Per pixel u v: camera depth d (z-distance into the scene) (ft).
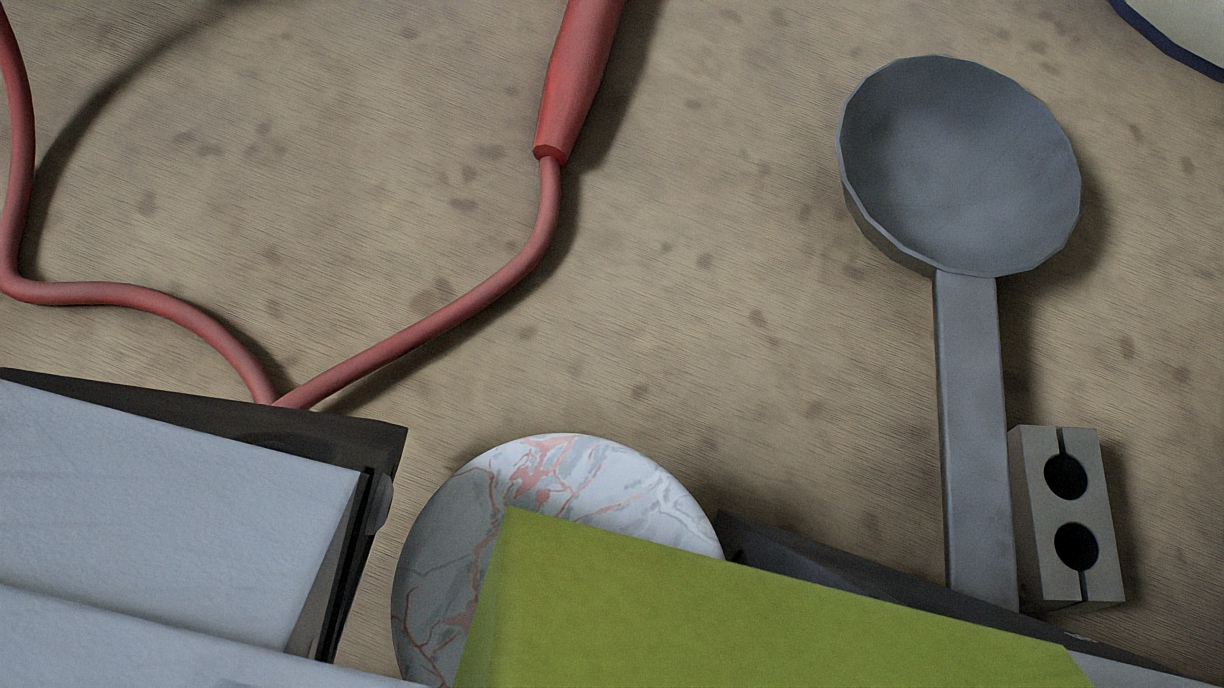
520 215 0.519
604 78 0.560
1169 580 0.480
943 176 0.555
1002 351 0.520
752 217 0.535
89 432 0.194
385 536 0.446
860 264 0.531
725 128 0.556
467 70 0.552
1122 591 0.439
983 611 0.316
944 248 0.532
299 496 0.196
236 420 0.284
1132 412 0.514
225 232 0.496
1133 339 0.532
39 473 0.176
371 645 0.427
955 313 0.478
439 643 0.351
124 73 0.526
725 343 0.503
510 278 0.488
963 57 0.597
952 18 0.609
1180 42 0.602
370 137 0.527
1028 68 0.600
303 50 0.545
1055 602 0.440
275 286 0.488
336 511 0.195
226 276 0.487
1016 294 0.534
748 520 0.424
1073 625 0.465
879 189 0.543
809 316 0.515
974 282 0.486
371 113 0.533
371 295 0.491
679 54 0.573
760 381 0.497
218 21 0.546
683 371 0.494
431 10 0.565
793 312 0.515
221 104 0.525
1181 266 0.555
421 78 0.546
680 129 0.552
